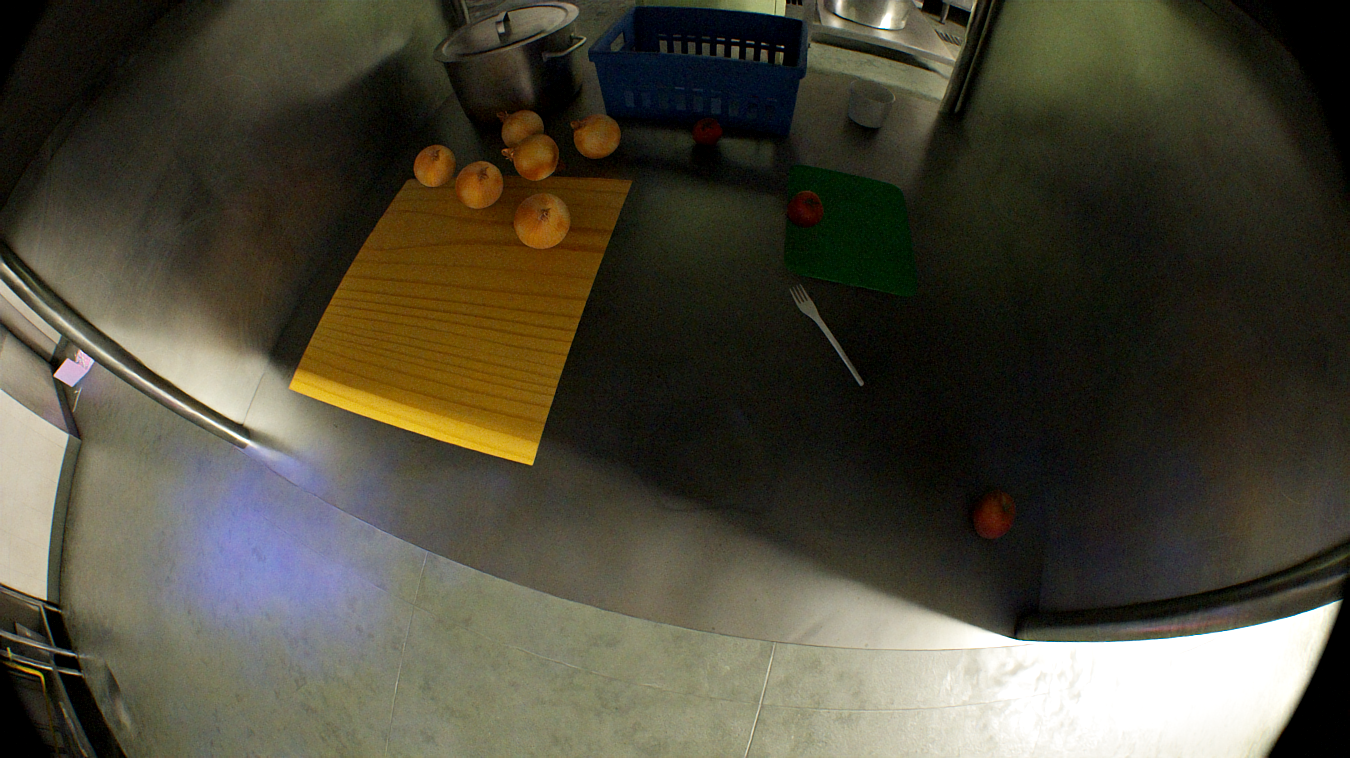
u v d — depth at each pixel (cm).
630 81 74.5
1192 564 16.7
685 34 85.4
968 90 74.5
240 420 58.0
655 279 64.1
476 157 81.7
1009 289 60.3
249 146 47.8
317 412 58.5
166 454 80.7
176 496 74.7
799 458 51.7
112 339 29.3
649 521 49.7
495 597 66.2
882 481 49.5
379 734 53.4
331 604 64.8
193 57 28.6
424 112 90.9
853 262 63.3
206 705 48.7
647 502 50.7
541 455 53.9
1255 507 10.4
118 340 30.5
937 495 47.9
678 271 64.5
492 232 70.9
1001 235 65.6
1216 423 17.5
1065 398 44.9
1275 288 9.5
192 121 34.2
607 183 73.9
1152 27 16.6
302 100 55.2
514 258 67.8
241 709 50.7
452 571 68.2
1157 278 27.2
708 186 72.2
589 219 70.2
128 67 17.5
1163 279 26.1
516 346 60.7
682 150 77.0
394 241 72.8
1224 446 16.0
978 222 67.0
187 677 51.1
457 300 65.1
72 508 70.1
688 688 58.5
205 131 37.6
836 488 49.7
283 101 51.1
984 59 64.1
